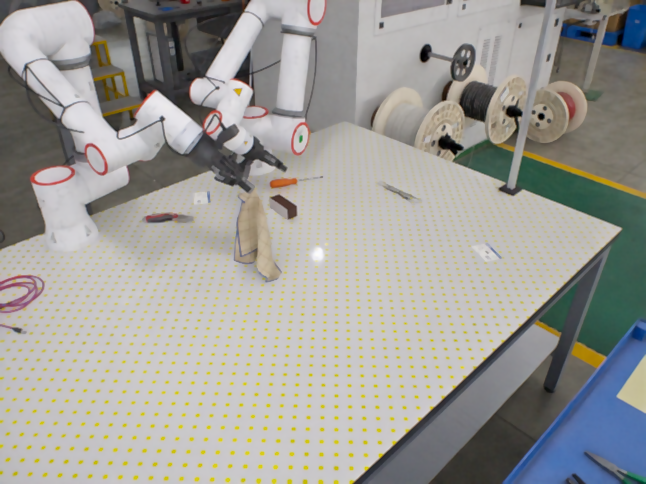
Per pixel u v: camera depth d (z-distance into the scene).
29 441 1.027
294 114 1.793
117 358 1.209
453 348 1.242
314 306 1.361
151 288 1.415
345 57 2.721
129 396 1.121
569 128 4.099
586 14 3.914
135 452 1.011
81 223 1.550
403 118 2.751
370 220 1.700
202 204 1.776
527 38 3.764
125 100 4.170
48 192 1.454
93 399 1.113
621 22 6.466
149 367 1.188
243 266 1.497
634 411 1.075
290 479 0.969
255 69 3.312
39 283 1.428
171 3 4.222
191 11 4.064
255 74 3.332
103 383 1.149
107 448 1.017
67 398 1.114
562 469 0.969
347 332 1.284
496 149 3.923
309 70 2.956
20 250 1.553
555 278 1.461
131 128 1.273
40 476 0.967
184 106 4.624
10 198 3.301
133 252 1.549
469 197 1.826
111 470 0.979
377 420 1.076
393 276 1.464
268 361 1.206
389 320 1.319
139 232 1.635
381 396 1.126
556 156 3.846
